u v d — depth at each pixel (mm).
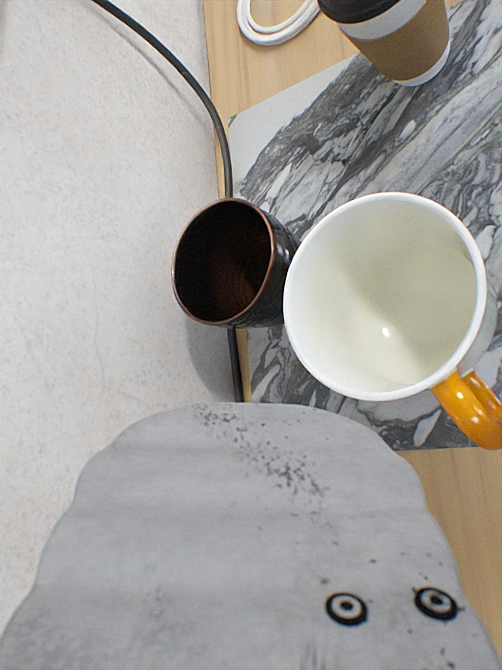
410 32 278
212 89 454
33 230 292
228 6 453
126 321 341
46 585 98
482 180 310
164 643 86
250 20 426
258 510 118
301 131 392
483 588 289
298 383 372
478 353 244
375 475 129
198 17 487
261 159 412
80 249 319
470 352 224
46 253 297
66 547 105
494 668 83
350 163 364
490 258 303
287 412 156
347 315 309
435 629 89
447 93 328
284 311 259
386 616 92
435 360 294
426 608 93
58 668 81
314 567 102
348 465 133
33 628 88
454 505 303
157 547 106
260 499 122
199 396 391
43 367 283
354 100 367
